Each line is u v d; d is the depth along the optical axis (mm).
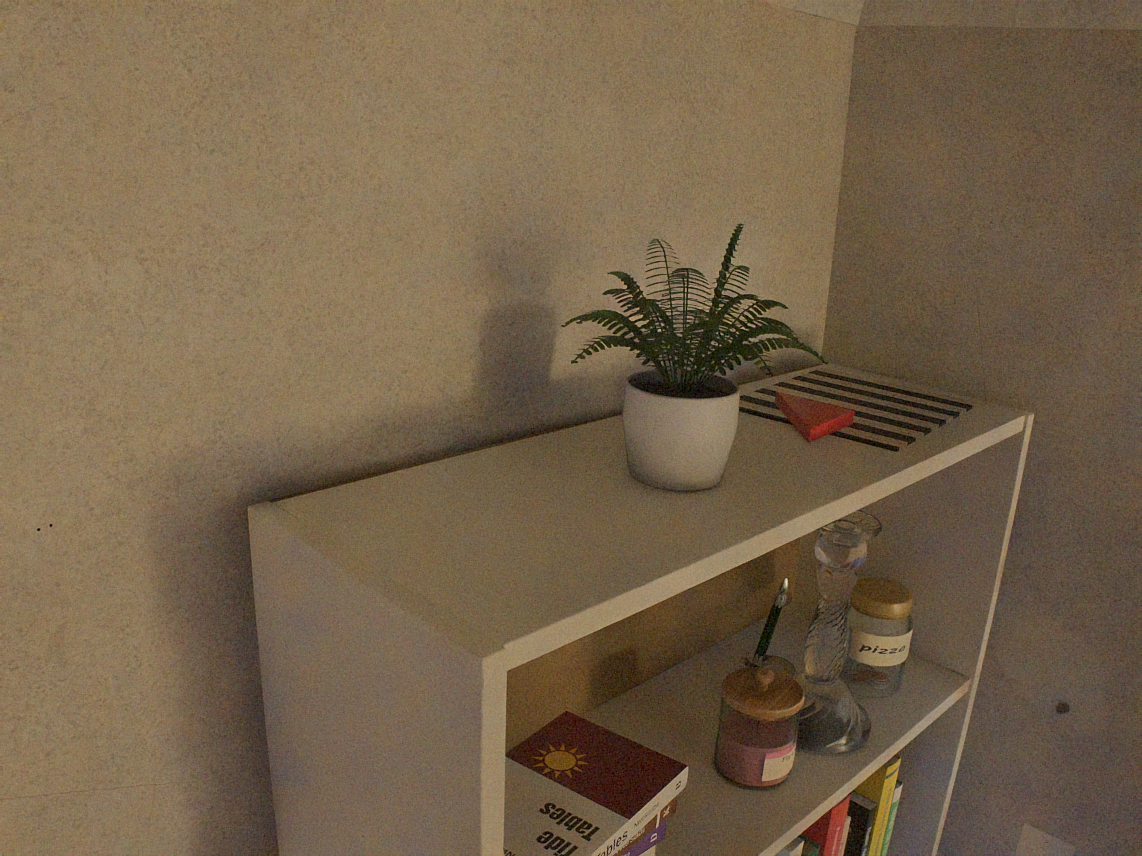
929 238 1127
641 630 1076
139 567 679
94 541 650
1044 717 1129
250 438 718
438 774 574
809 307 1217
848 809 1092
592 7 843
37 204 569
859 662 1164
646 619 1077
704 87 974
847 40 1133
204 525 709
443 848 589
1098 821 1098
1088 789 1102
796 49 1066
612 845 736
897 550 1178
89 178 587
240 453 716
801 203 1147
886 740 1011
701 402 734
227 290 675
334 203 717
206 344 674
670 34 920
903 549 1172
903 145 1127
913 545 1161
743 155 1046
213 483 706
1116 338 995
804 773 954
